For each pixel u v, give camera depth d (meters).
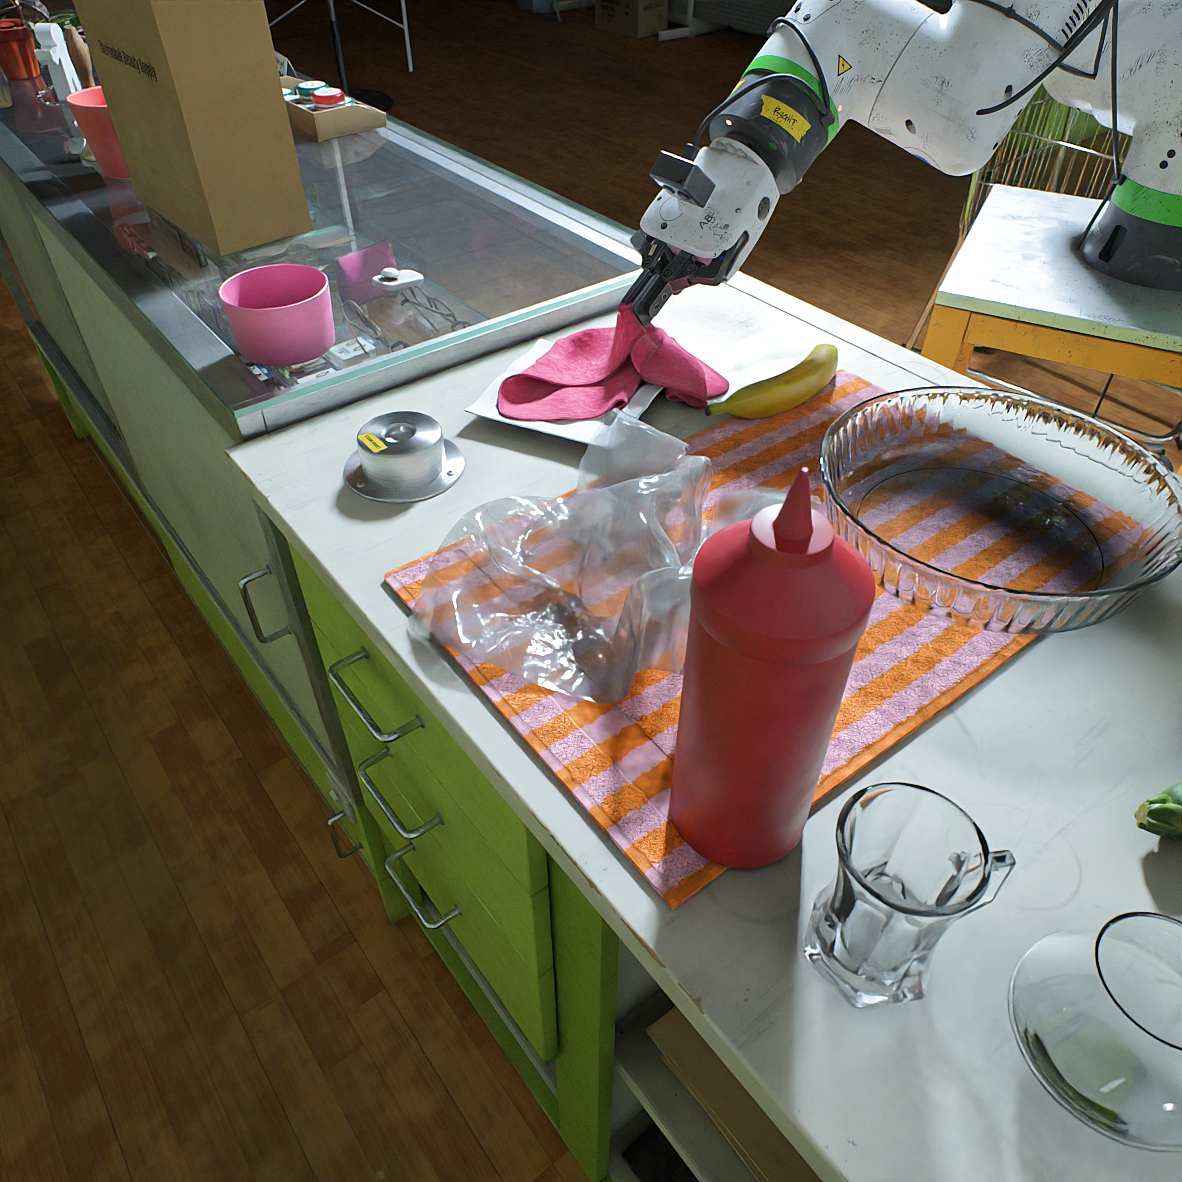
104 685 1.810
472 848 0.769
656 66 5.496
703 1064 0.831
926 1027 0.435
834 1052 0.427
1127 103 0.966
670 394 0.840
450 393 0.873
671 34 5.969
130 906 1.460
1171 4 0.932
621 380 0.848
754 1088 0.426
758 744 0.417
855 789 0.536
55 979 1.372
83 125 1.181
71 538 2.153
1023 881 0.492
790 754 0.423
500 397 0.834
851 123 4.628
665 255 0.856
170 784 1.634
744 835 0.469
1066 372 2.738
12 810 1.594
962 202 3.796
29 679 1.821
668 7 6.124
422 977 1.375
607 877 0.494
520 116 4.720
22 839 1.551
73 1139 1.213
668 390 0.844
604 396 0.842
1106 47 0.971
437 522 0.725
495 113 4.760
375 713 0.854
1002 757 0.554
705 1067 0.829
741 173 0.819
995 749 0.558
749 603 0.373
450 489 0.758
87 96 1.219
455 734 0.584
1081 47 1.002
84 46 1.227
